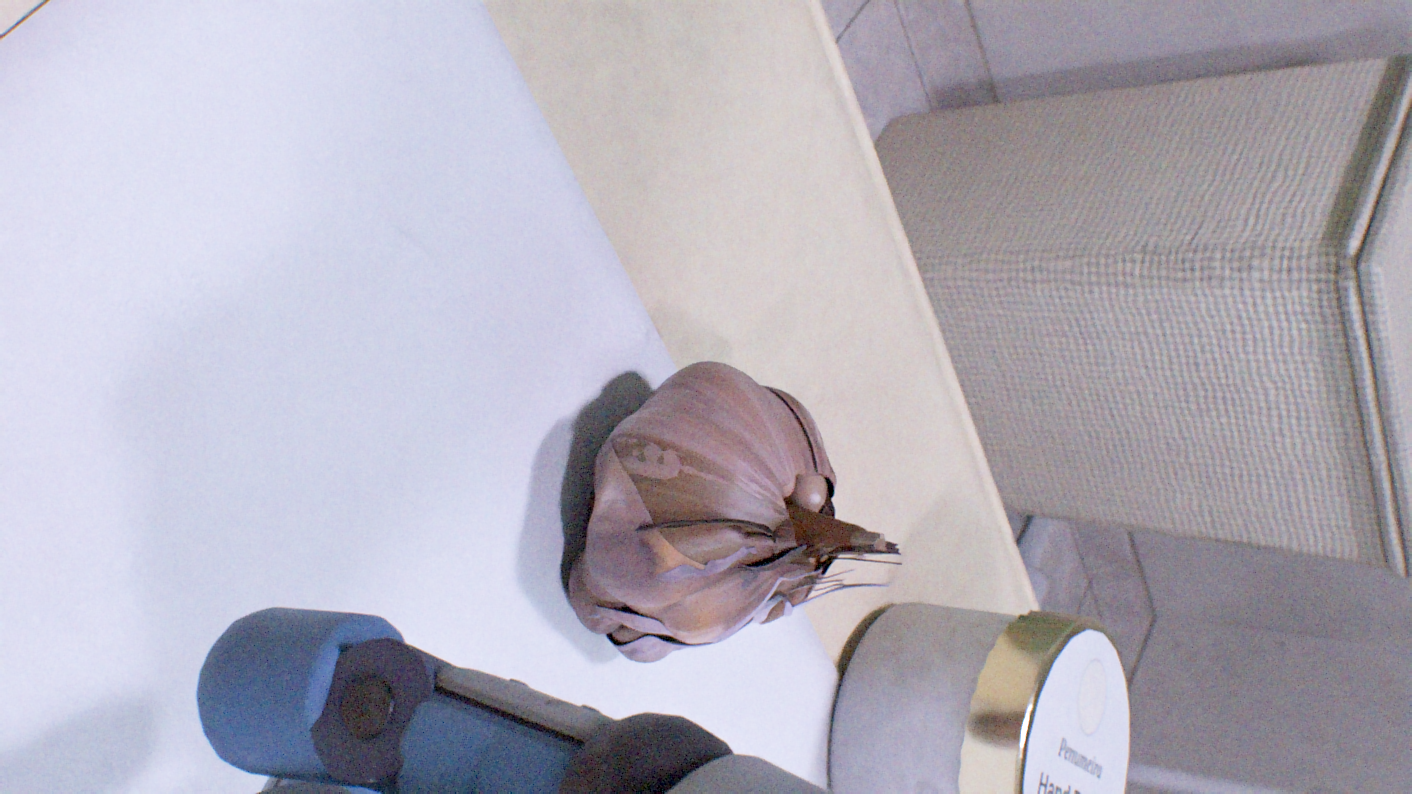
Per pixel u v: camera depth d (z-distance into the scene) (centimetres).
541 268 28.7
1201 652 224.0
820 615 37.3
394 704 14.9
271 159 23.7
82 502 21.4
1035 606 48.9
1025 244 147.5
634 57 30.8
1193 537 158.1
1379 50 156.7
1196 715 216.2
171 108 22.3
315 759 15.4
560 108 29.1
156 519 22.3
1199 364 141.9
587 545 28.1
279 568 24.1
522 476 28.5
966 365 157.7
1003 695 35.1
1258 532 152.5
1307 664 215.7
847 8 169.8
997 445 163.6
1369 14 154.7
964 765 35.0
